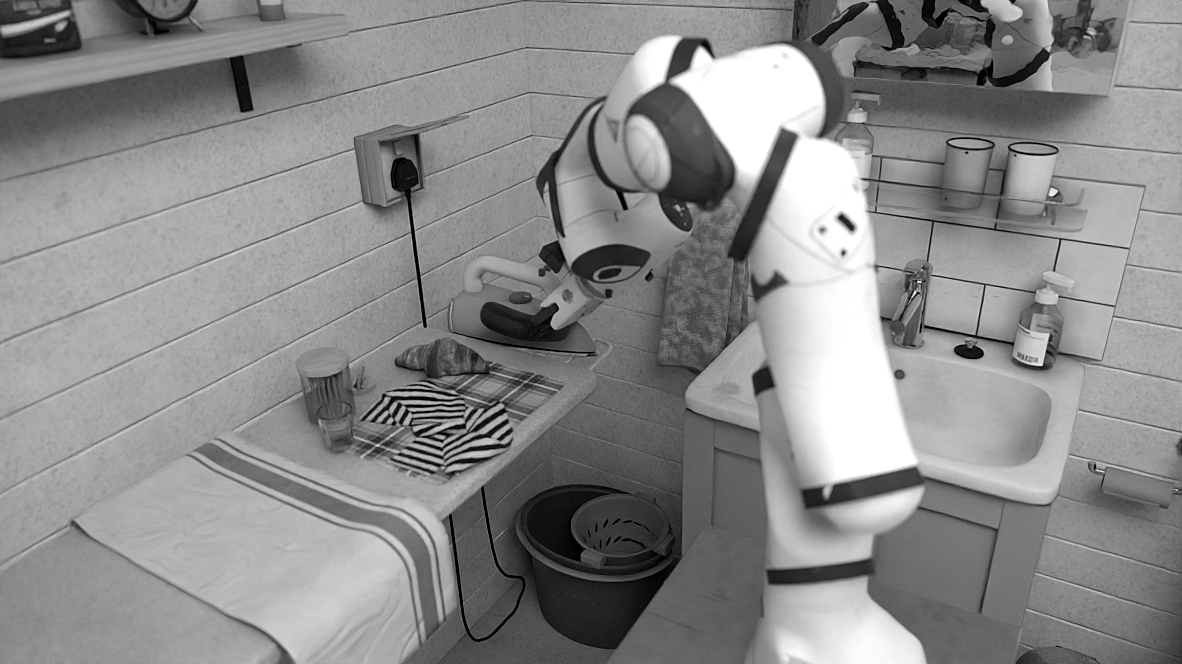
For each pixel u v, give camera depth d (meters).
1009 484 1.189
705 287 1.734
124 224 1.163
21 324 1.075
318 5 1.358
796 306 0.773
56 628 0.941
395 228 1.606
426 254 1.694
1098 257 1.413
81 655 0.906
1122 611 1.642
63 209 1.090
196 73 1.206
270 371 1.424
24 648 0.917
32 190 1.054
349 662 0.982
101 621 0.949
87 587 0.998
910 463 0.782
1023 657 1.646
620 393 2.073
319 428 1.288
